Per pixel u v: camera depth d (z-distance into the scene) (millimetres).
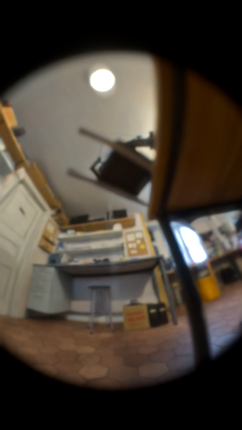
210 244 2387
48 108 865
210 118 149
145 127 1239
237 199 392
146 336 621
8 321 524
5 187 987
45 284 1140
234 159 226
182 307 1318
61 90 711
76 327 925
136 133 1316
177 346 352
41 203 1799
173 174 268
